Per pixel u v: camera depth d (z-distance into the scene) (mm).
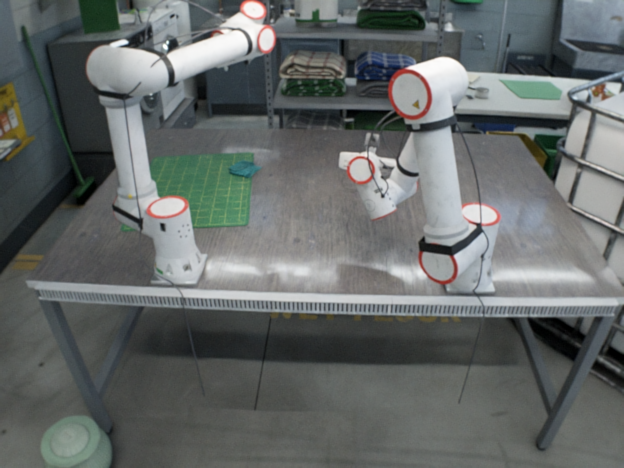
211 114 4879
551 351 2284
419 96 1067
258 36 1367
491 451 1848
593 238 1959
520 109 2563
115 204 1426
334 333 2415
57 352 2274
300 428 1960
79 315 2498
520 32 4781
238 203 1808
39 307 2541
